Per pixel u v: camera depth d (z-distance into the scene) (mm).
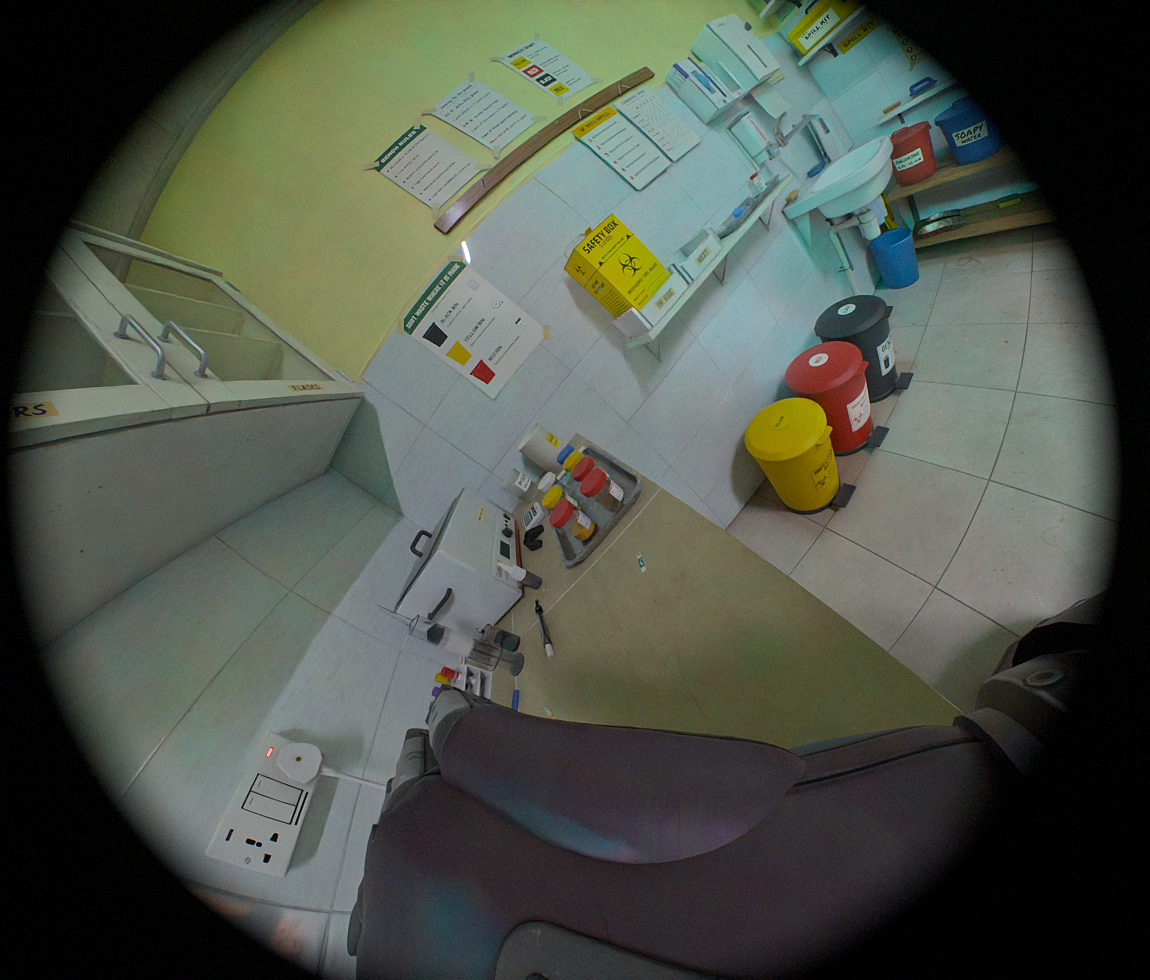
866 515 619
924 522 446
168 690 105
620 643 248
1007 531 232
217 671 168
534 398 761
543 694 275
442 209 530
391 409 682
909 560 446
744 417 933
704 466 963
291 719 201
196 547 239
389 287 578
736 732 120
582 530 404
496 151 487
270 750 145
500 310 658
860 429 675
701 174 588
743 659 150
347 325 582
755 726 114
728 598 190
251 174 311
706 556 233
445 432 739
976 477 340
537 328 694
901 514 517
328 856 101
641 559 301
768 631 149
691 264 555
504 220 570
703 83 389
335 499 608
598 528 411
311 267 493
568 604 355
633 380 800
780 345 864
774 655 135
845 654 100
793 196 595
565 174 544
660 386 824
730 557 212
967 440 385
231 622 225
